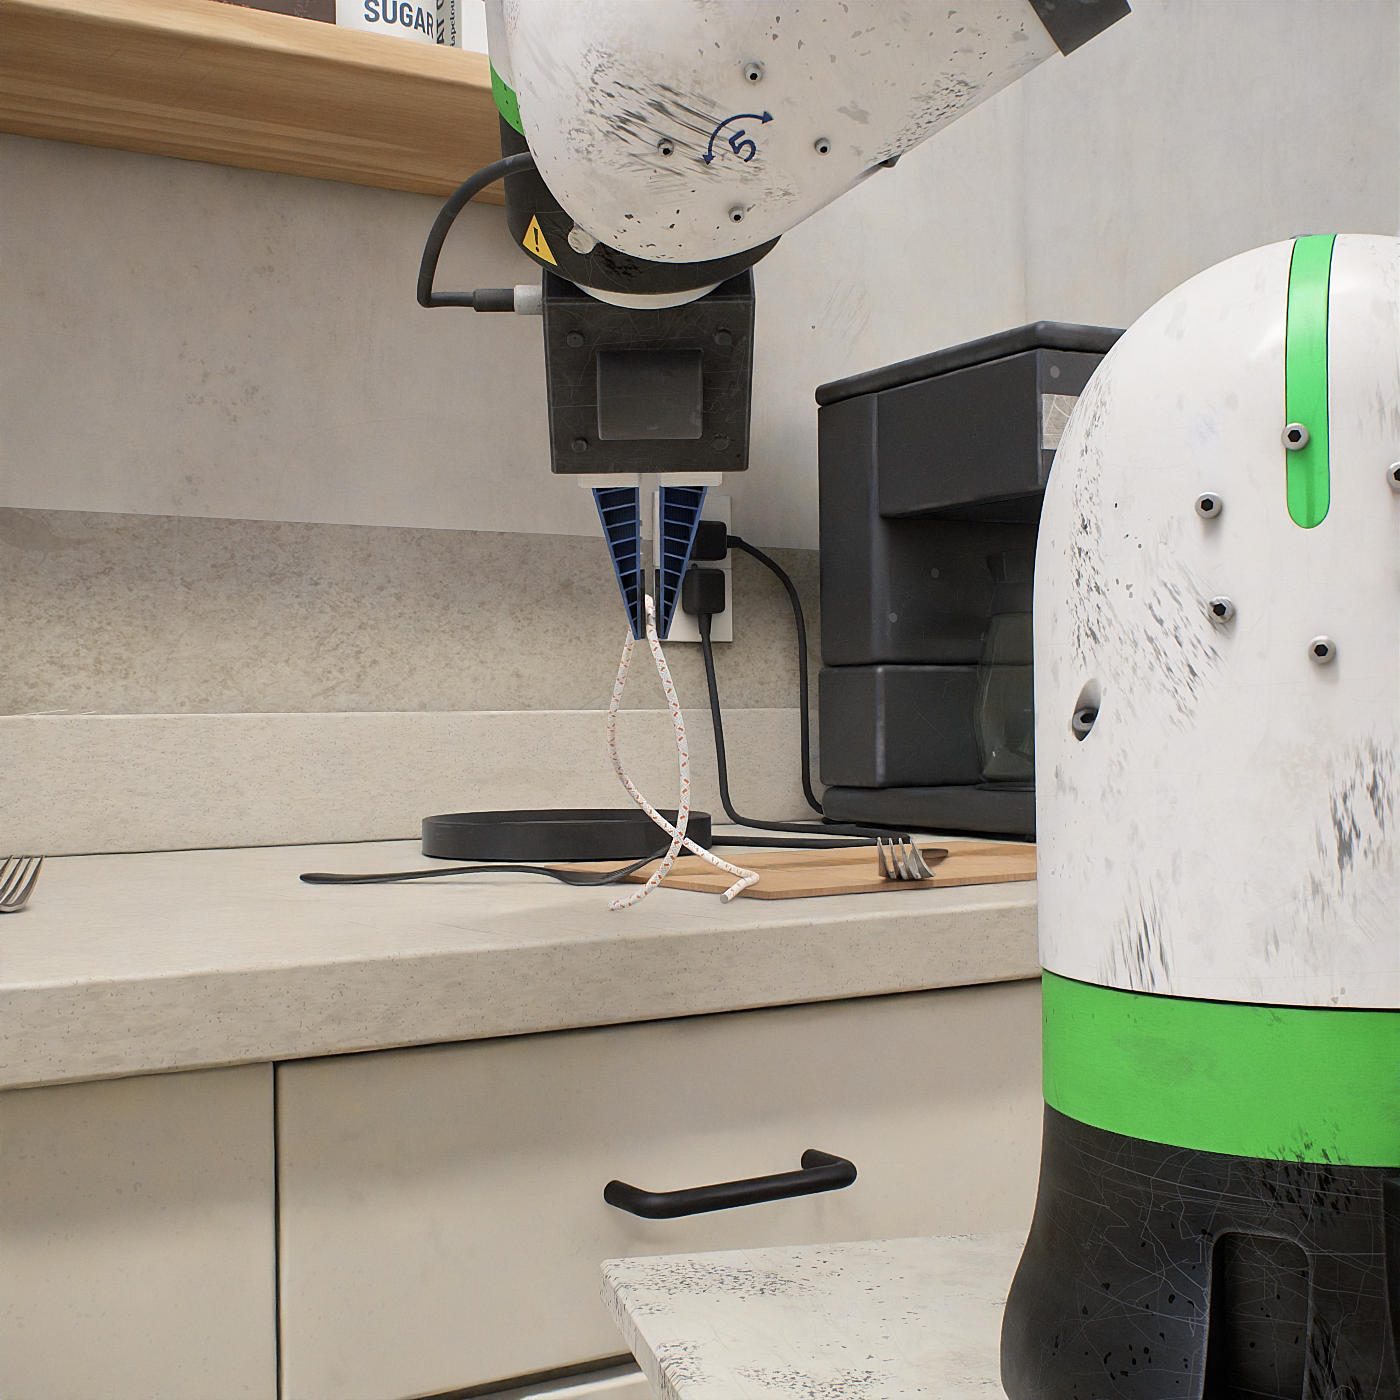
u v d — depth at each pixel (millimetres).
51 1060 635
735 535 1530
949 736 1413
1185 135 1539
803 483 1566
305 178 1342
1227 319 389
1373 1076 373
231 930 780
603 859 1143
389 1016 699
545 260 661
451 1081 734
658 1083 783
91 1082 662
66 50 1082
